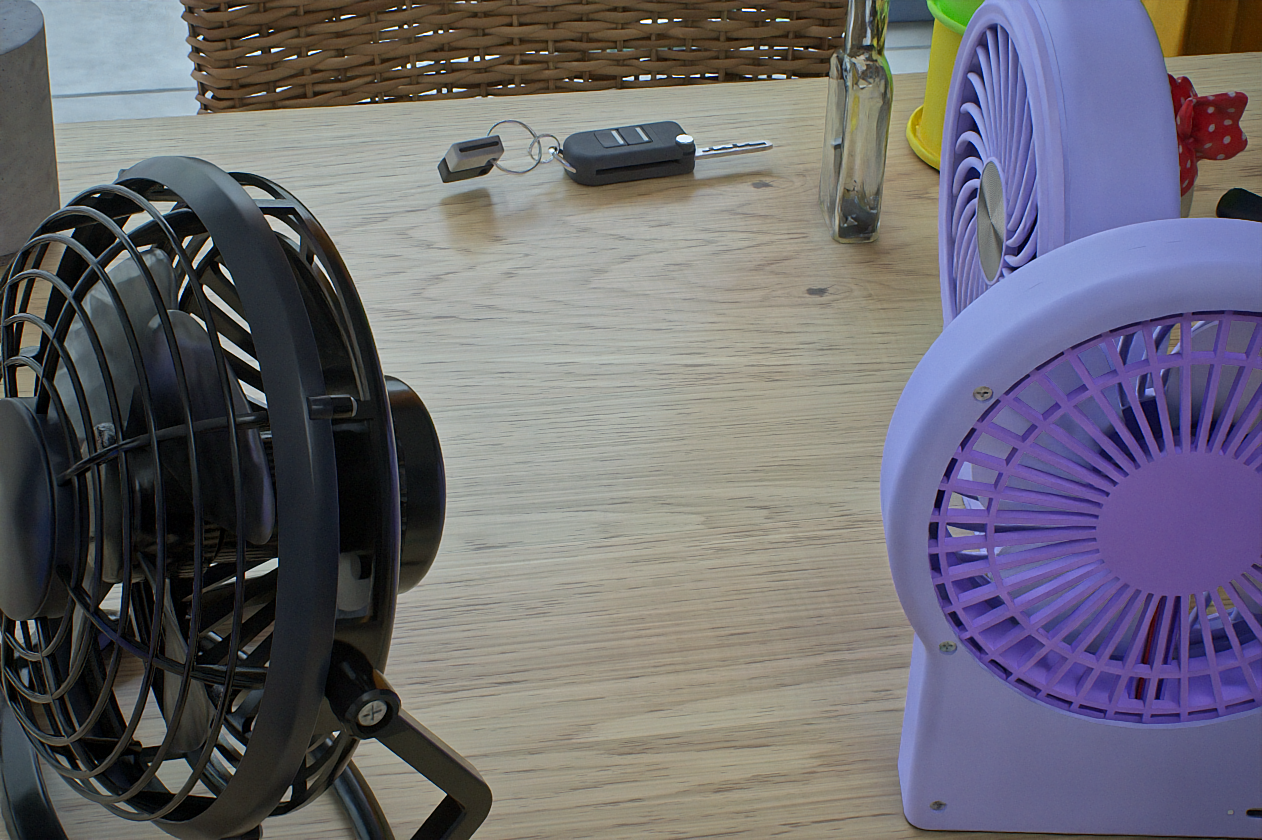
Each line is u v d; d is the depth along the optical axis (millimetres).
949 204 891
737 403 940
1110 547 680
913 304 1009
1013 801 730
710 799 748
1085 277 640
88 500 618
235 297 702
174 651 652
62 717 628
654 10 1481
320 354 694
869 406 942
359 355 603
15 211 995
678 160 1096
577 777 755
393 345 969
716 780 756
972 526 720
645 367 961
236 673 593
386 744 601
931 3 1091
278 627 587
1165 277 630
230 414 582
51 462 616
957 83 867
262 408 720
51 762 656
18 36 969
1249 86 1201
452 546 856
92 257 615
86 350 683
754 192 1089
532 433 918
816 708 787
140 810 634
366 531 680
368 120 1139
